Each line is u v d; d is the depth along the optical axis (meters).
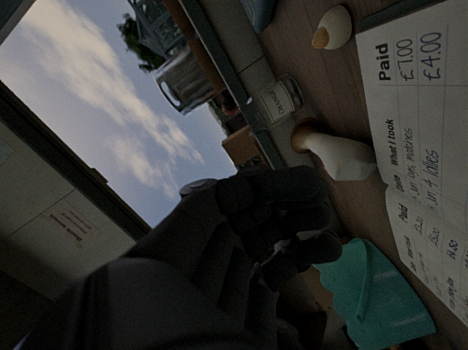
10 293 0.783
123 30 24.269
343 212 0.447
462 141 0.090
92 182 0.589
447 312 0.219
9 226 0.625
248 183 0.069
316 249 0.094
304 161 0.478
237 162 1.004
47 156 0.507
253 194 0.071
